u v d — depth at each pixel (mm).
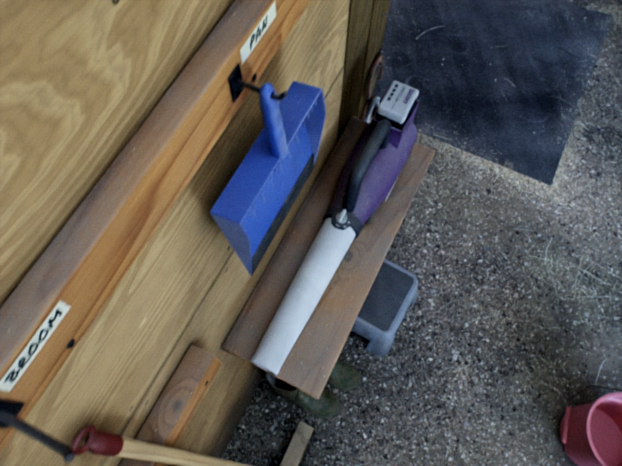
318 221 1348
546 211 2409
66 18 382
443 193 2438
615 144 2564
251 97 757
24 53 362
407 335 2169
